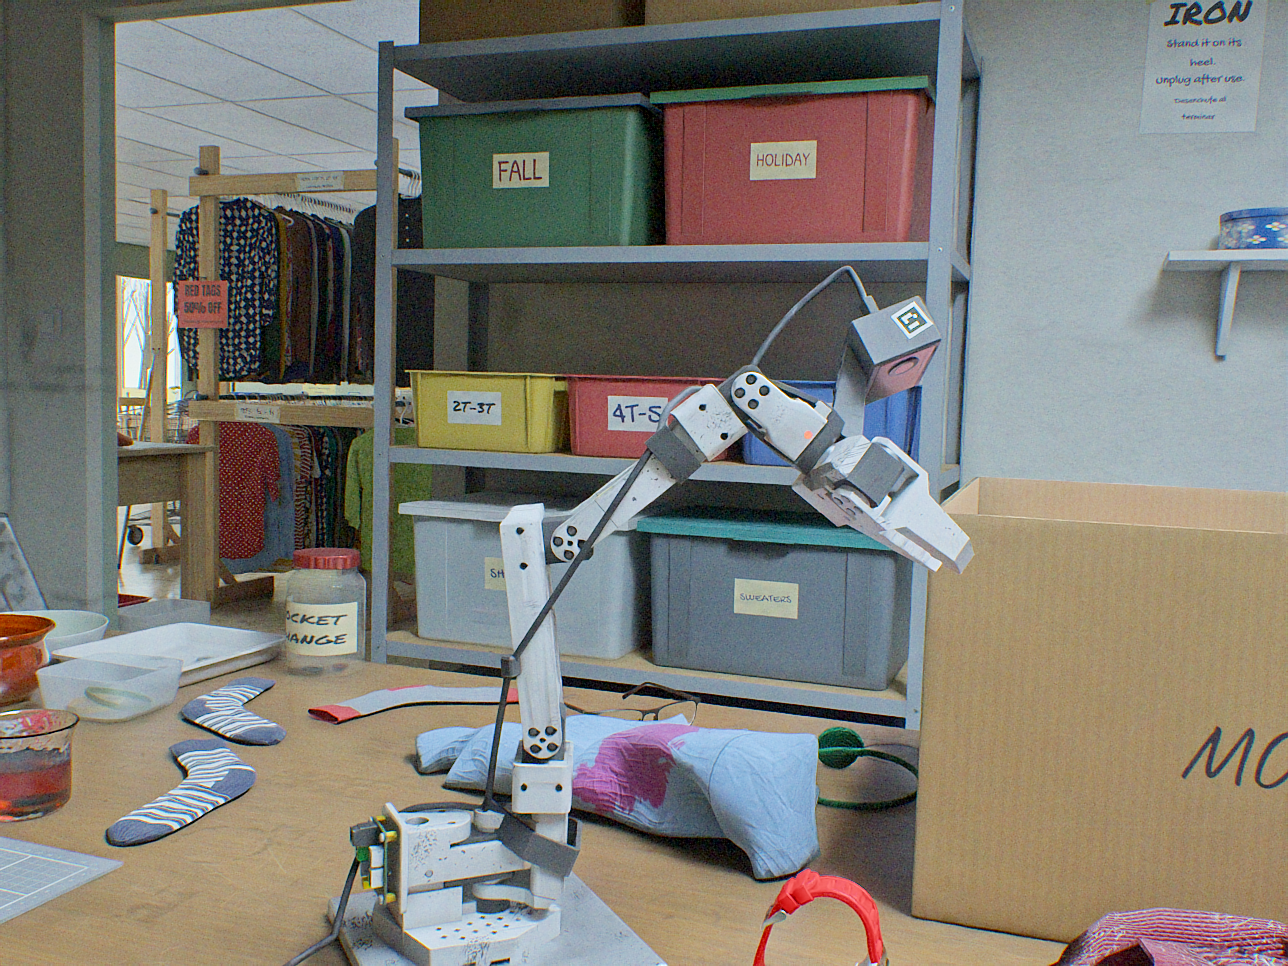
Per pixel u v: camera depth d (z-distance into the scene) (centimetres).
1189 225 246.1
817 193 231.0
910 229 228.4
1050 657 75.1
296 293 596.9
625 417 246.6
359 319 553.6
